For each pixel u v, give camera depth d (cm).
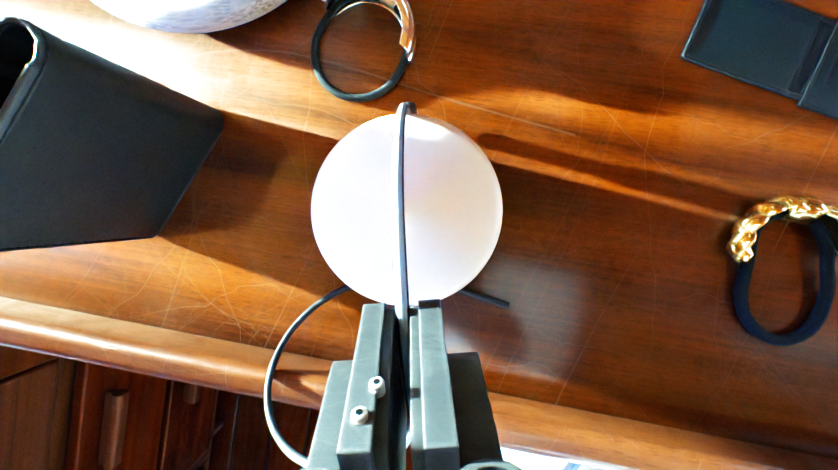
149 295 22.5
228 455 116.4
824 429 19.8
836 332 19.5
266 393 18.0
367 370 7.1
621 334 20.4
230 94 21.5
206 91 21.6
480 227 13.5
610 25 19.7
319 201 14.1
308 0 20.9
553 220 20.4
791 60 18.9
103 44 22.0
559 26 19.9
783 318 19.7
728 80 19.4
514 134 20.4
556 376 20.8
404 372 9.0
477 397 7.3
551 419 18.7
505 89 20.3
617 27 19.7
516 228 20.6
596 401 20.7
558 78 20.0
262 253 21.8
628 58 19.7
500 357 21.0
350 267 14.0
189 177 21.6
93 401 60.9
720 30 19.1
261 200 21.7
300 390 18.8
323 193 14.0
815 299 19.5
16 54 12.6
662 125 19.7
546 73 20.1
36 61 11.6
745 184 19.5
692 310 20.1
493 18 20.2
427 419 6.1
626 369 20.5
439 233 13.3
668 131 19.7
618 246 20.2
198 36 21.5
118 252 22.5
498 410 18.7
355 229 13.6
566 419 18.9
